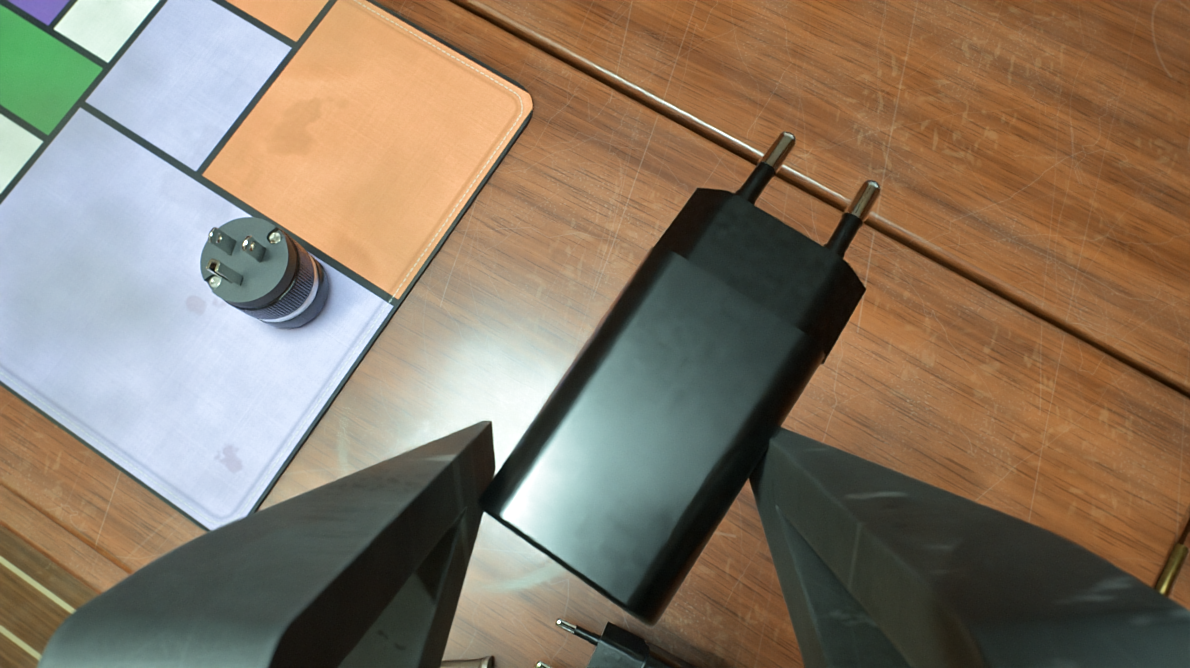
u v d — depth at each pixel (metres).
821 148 0.393
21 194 0.398
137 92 0.408
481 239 0.388
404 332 0.379
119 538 0.363
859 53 0.403
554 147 0.397
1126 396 0.362
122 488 0.368
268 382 0.374
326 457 0.368
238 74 0.408
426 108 0.401
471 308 0.381
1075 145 0.389
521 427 0.368
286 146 0.399
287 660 0.072
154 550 0.361
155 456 0.368
